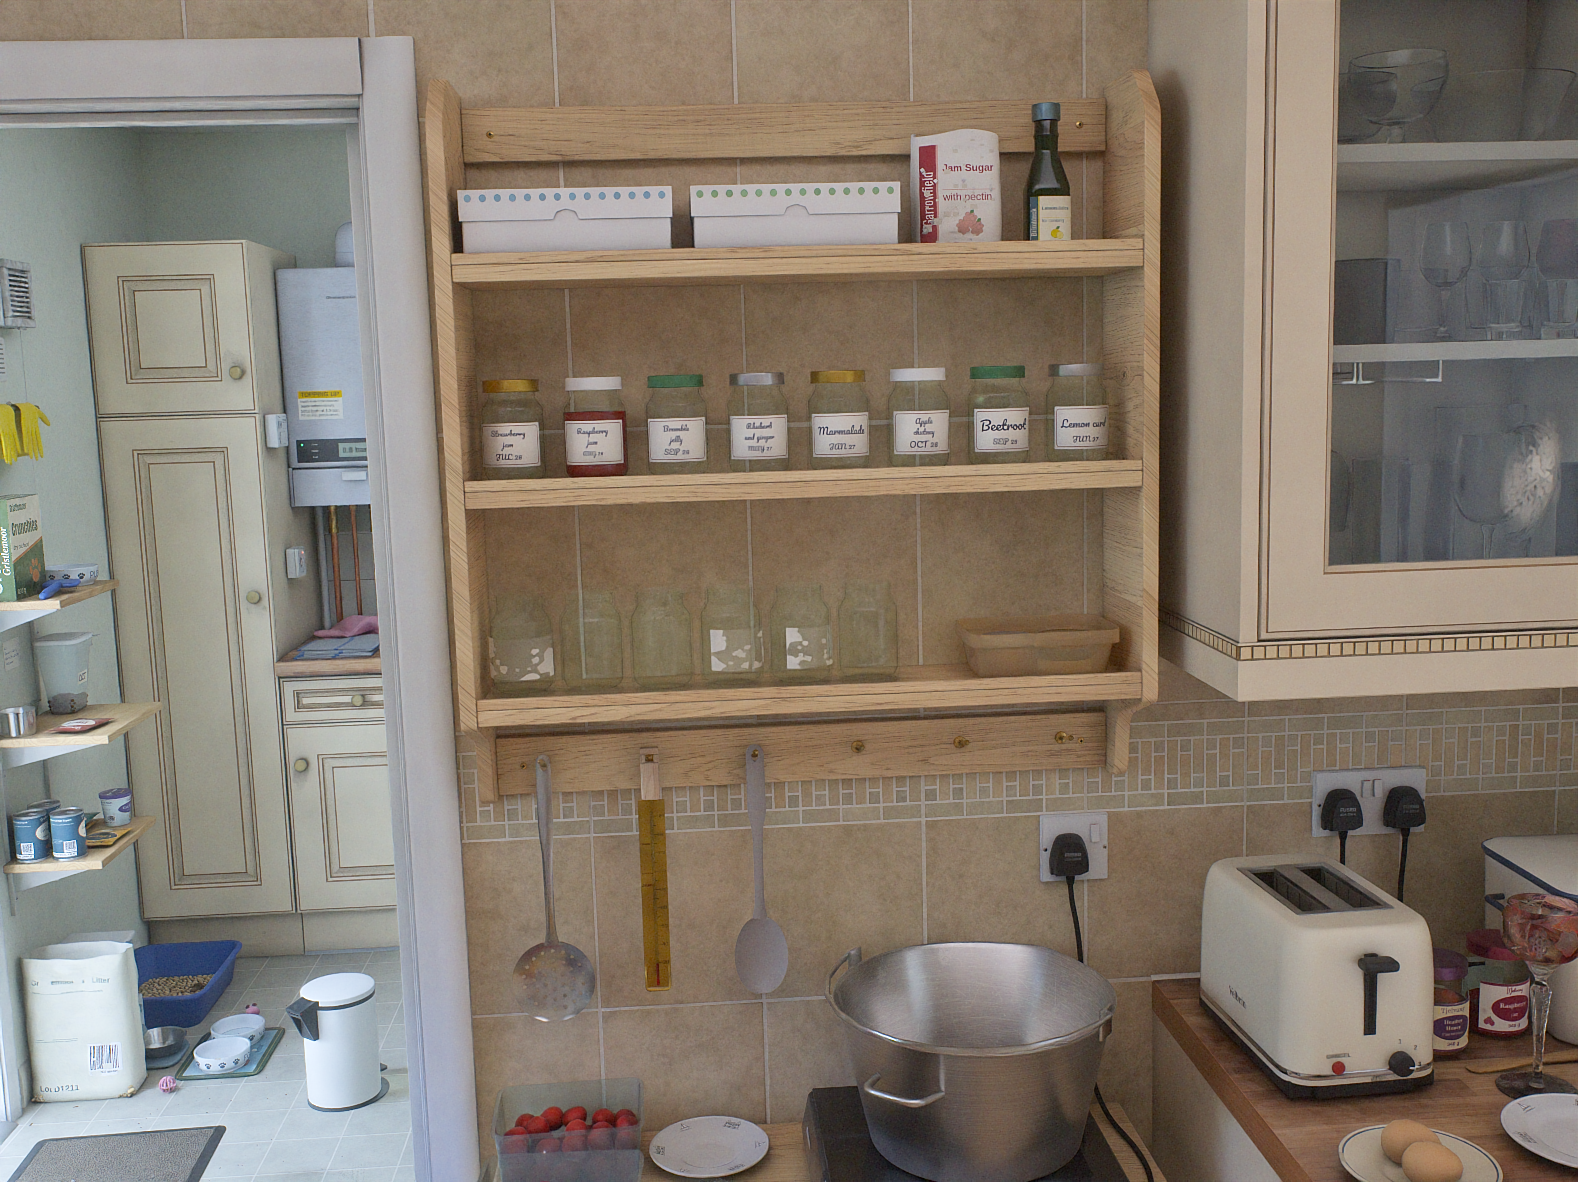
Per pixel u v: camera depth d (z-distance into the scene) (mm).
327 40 1715
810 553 1852
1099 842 1919
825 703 1709
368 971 4465
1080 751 1890
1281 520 1559
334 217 4826
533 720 1687
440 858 1851
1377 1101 1617
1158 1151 1959
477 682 1698
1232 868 1792
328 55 1717
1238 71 1517
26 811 3652
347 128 1865
